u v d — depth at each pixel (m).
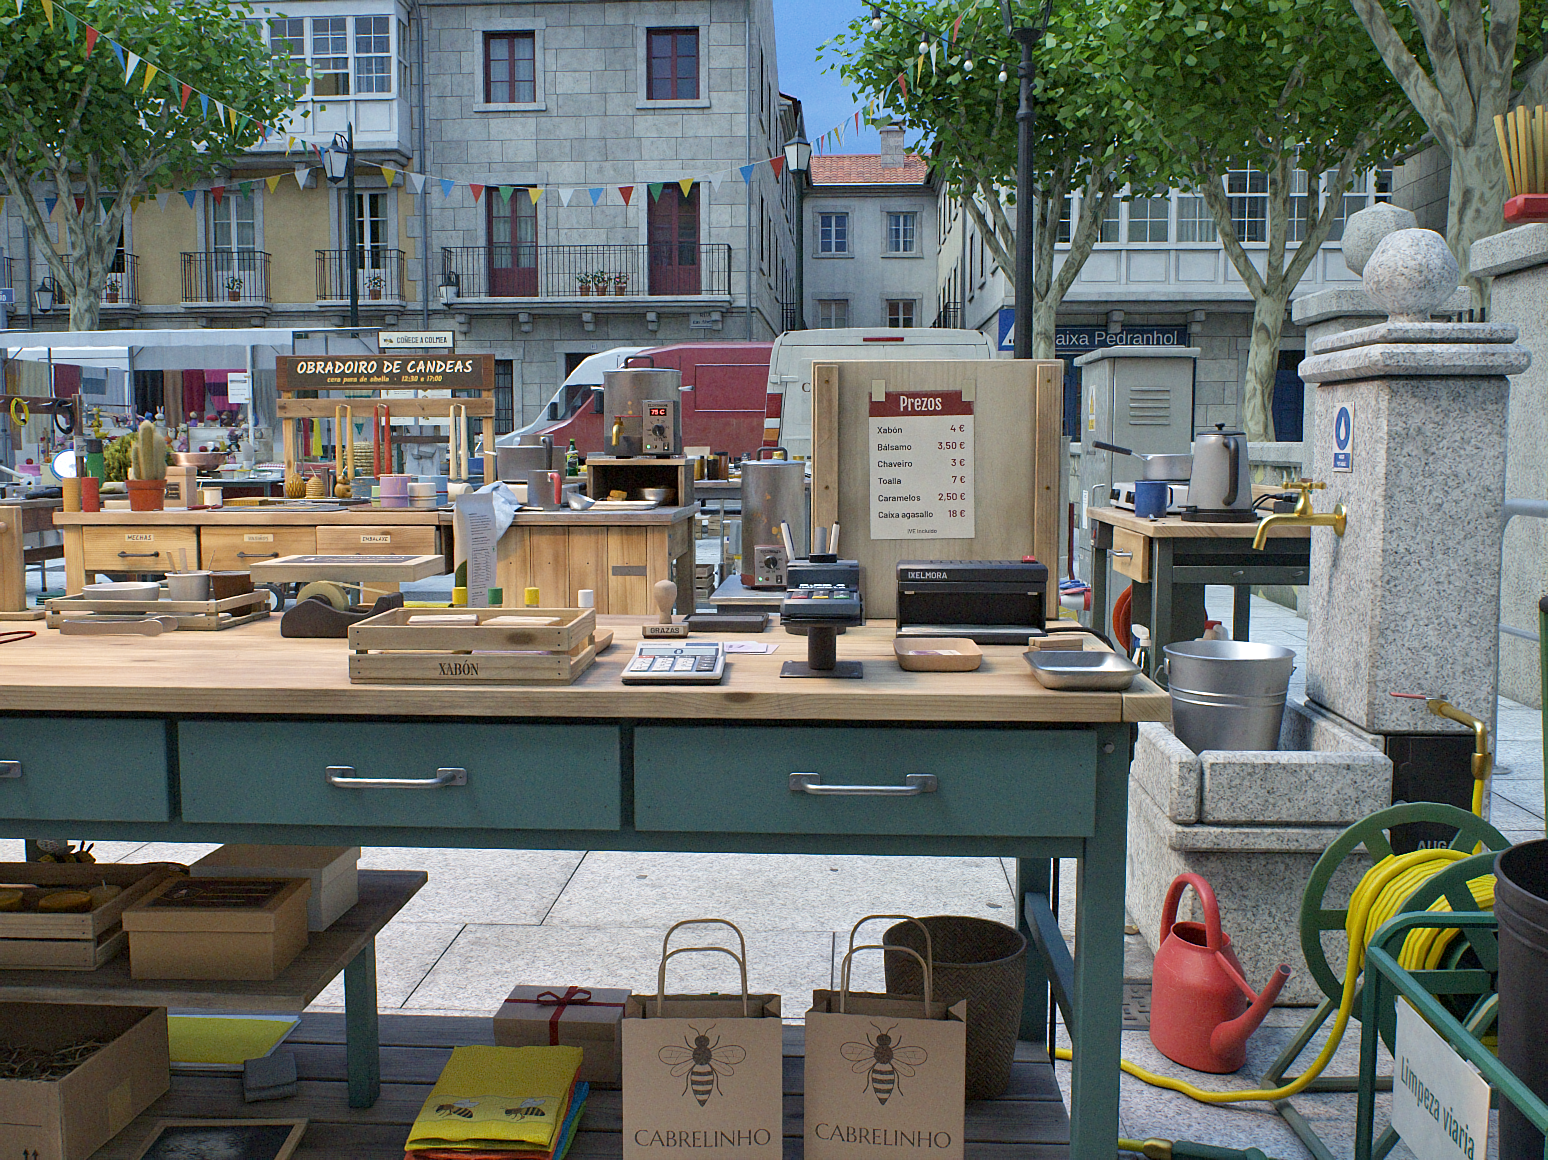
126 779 1.468
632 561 3.891
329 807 1.457
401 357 4.534
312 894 1.758
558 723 1.443
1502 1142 1.433
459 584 1.774
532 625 1.486
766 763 1.425
